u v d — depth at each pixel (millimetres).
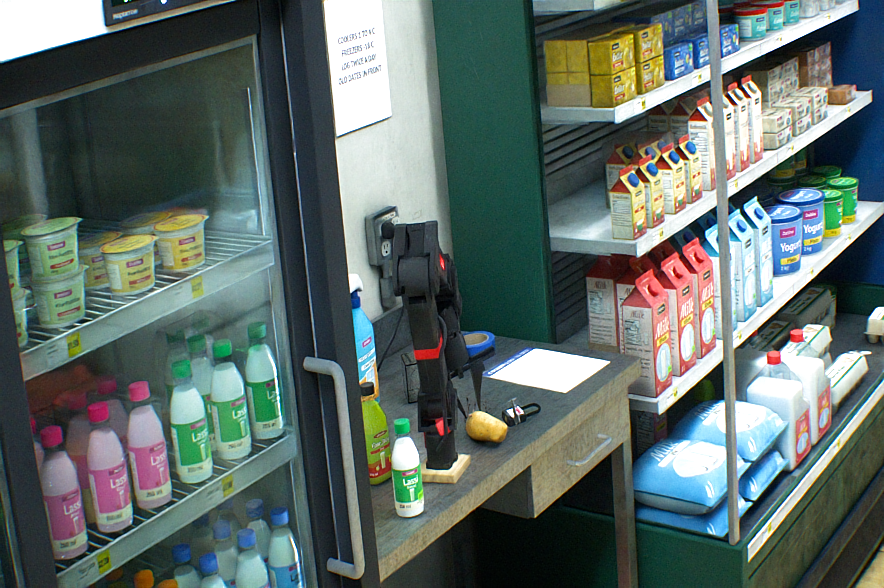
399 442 2526
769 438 3551
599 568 3435
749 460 3467
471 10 3317
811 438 3815
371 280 3343
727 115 3625
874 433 3954
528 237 3355
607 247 3264
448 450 2666
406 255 2558
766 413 3595
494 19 3277
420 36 3444
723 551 3174
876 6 4571
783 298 3881
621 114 3193
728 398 3086
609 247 3260
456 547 3598
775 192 4570
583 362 3156
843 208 4409
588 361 3158
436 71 3507
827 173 4563
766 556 3312
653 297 3269
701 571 3229
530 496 2828
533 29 3252
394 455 2519
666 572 3298
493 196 3399
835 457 3676
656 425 3796
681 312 3372
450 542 3679
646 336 3268
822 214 4164
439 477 2654
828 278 4924
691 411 3664
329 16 3150
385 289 3358
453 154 3454
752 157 3794
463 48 3359
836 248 4228
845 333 4620
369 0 3263
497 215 3404
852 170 4768
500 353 3298
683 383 3371
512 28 3249
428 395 2647
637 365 3137
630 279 3438
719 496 3290
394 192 3396
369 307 3343
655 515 3392
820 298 4518
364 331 3033
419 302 2525
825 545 3659
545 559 3548
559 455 2899
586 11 3780
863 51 4641
